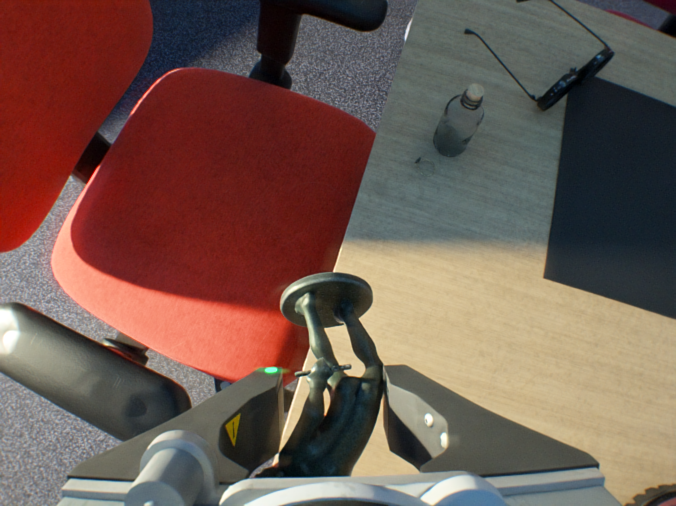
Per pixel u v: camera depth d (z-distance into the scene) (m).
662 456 0.407
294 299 0.185
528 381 0.426
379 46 1.413
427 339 0.436
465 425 0.117
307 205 0.682
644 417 0.418
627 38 0.554
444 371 0.427
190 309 0.629
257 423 0.142
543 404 0.420
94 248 0.651
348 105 1.346
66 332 0.428
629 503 0.390
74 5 0.503
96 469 0.095
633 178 0.490
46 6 0.473
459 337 0.437
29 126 0.513
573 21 0.557
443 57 0.530
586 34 0.551
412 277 0.452
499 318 0.443
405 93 0.513
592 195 0.481
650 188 0.487
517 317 0.444
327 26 1.431
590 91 0.521
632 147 0.501
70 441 1.060
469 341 0.436
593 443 0.411
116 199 0.677
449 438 0.111
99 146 0.753
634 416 0.418
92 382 0.410
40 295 1.160
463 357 0.431
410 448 0.143
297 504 0.063
